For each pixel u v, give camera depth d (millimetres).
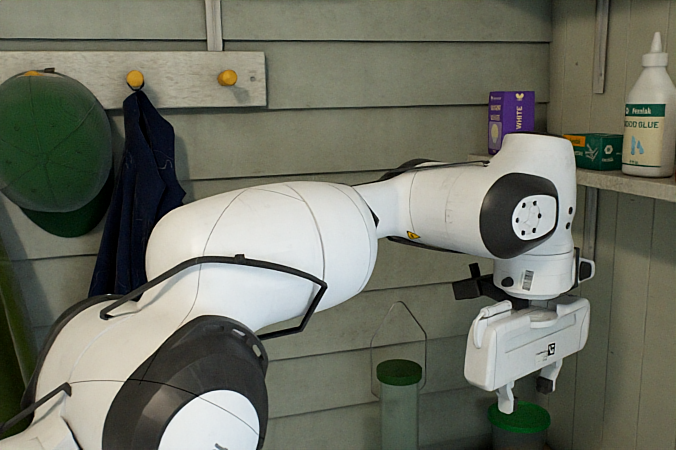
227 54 1055
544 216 655
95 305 492
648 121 780
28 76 897
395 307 1257
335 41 1132
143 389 374
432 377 1306
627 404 1118
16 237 1034
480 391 1353
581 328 804
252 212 462
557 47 1229
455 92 1206
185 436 367
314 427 1254
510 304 725
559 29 1219
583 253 1201
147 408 366
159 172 1001
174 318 426
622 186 803
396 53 1166
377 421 1291
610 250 1130
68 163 897
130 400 373
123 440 365
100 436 388
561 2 1208
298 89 1121
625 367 1116
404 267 1243
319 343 1219
